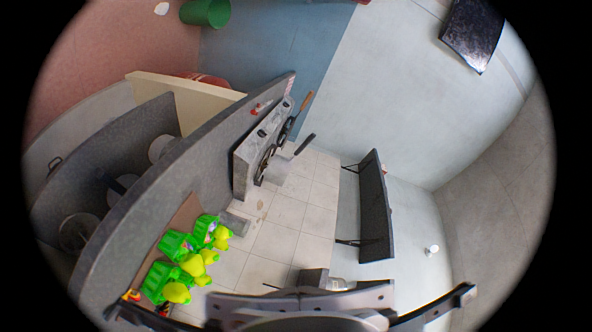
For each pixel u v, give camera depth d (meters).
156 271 0.210
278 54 0.888
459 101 0.712
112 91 0.457
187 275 0.371
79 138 0.358
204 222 0.403
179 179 0.272
